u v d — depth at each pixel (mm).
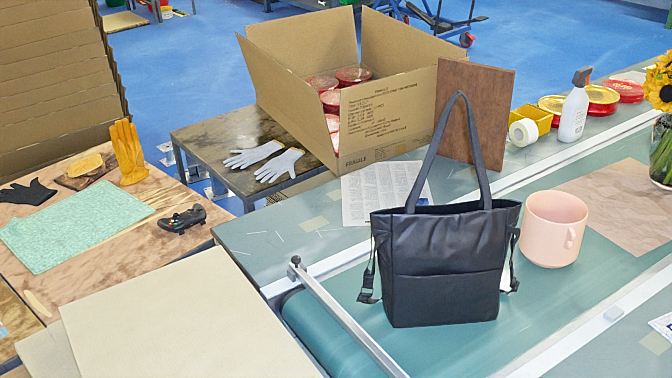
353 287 1461
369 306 1404
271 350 1230
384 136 2099
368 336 1277
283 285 1468
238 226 1680
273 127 2422
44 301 1594
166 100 4255
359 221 1682
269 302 1446
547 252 1452
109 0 6329
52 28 2759
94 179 2106
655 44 4923
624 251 1542
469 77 1780
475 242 1223
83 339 1269
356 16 5797
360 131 2025
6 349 1452
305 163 2170
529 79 4373
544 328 1327
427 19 4894
